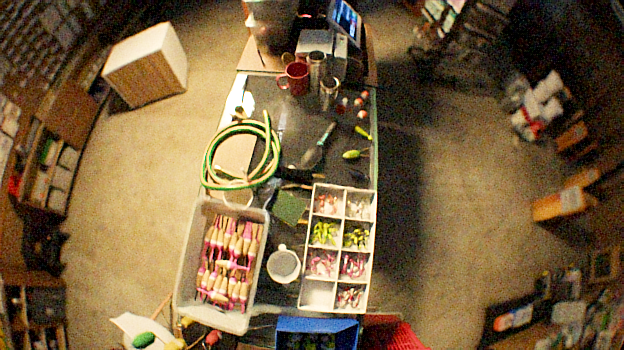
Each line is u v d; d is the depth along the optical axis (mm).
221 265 475
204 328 500
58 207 1331
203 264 500
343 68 718
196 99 1863
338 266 555
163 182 1606
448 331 1238
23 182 848
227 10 2363
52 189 1295
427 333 1249
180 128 1764
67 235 1352
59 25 939
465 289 1347
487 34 1148
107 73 1278
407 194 1606
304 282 571
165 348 260
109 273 1335
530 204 1573
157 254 1424
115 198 1548
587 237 1342
